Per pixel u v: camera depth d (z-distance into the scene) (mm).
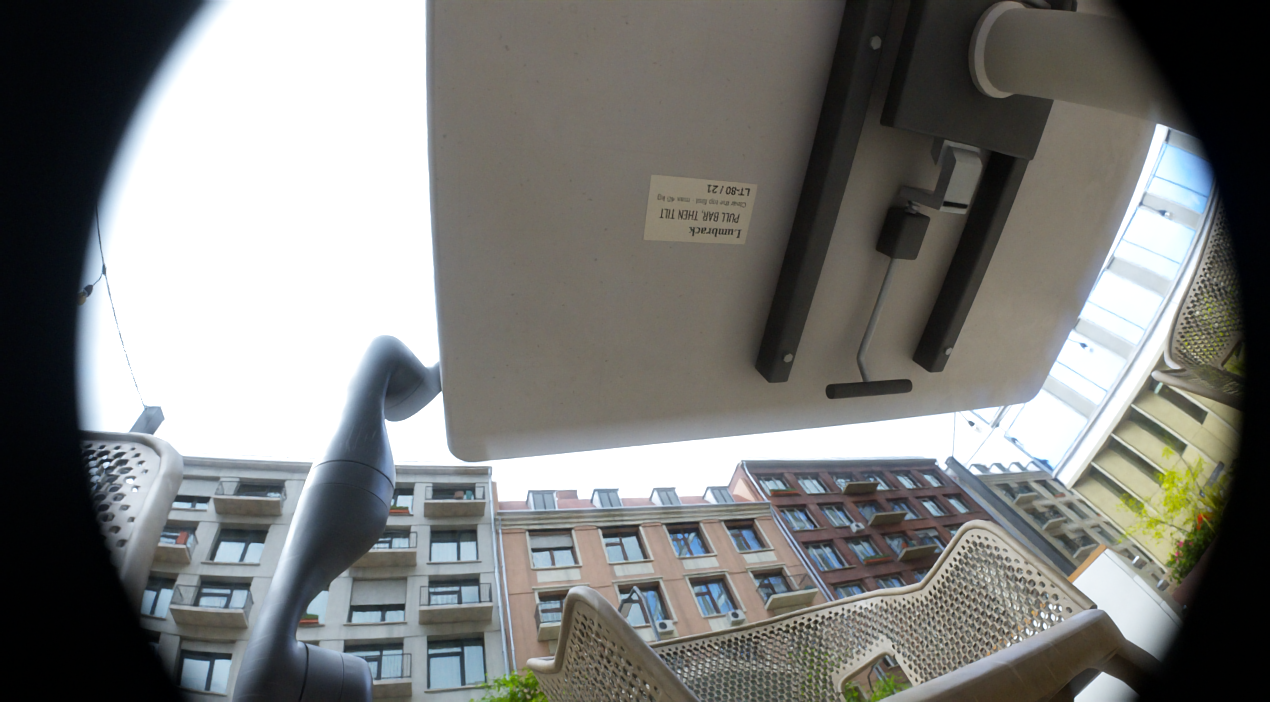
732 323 461
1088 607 471
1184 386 602
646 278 411
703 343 463
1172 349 851
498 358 406
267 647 345
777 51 350
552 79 317
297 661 350
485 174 333
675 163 370
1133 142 513
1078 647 365
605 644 430
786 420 552
